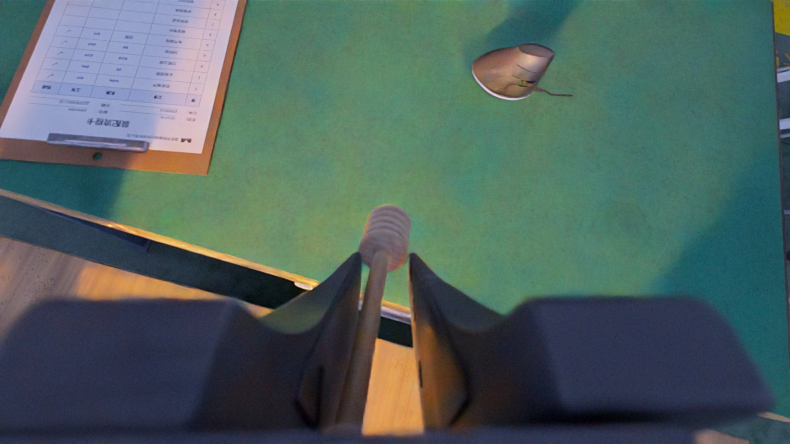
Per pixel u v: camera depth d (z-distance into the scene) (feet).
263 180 1.291
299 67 1.439
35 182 1.228
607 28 1.618
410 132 1.391
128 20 1.428
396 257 0.482
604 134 1.455
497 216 1.318
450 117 1.424
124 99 1.329
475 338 0.179
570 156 1.414
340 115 1.390
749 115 1.537
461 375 0.197
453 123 1.417
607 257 1.304
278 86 1.406
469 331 0.190
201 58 1.403
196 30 1.438
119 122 1.301
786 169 4.634
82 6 1.431
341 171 1.323
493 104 1.457
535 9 1.619
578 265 1.287
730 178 1.439
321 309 0.272
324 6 1.535
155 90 1.349
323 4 1.538
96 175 1.251
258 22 1.486
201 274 3.722
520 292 1.243
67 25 1.401
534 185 1.366
